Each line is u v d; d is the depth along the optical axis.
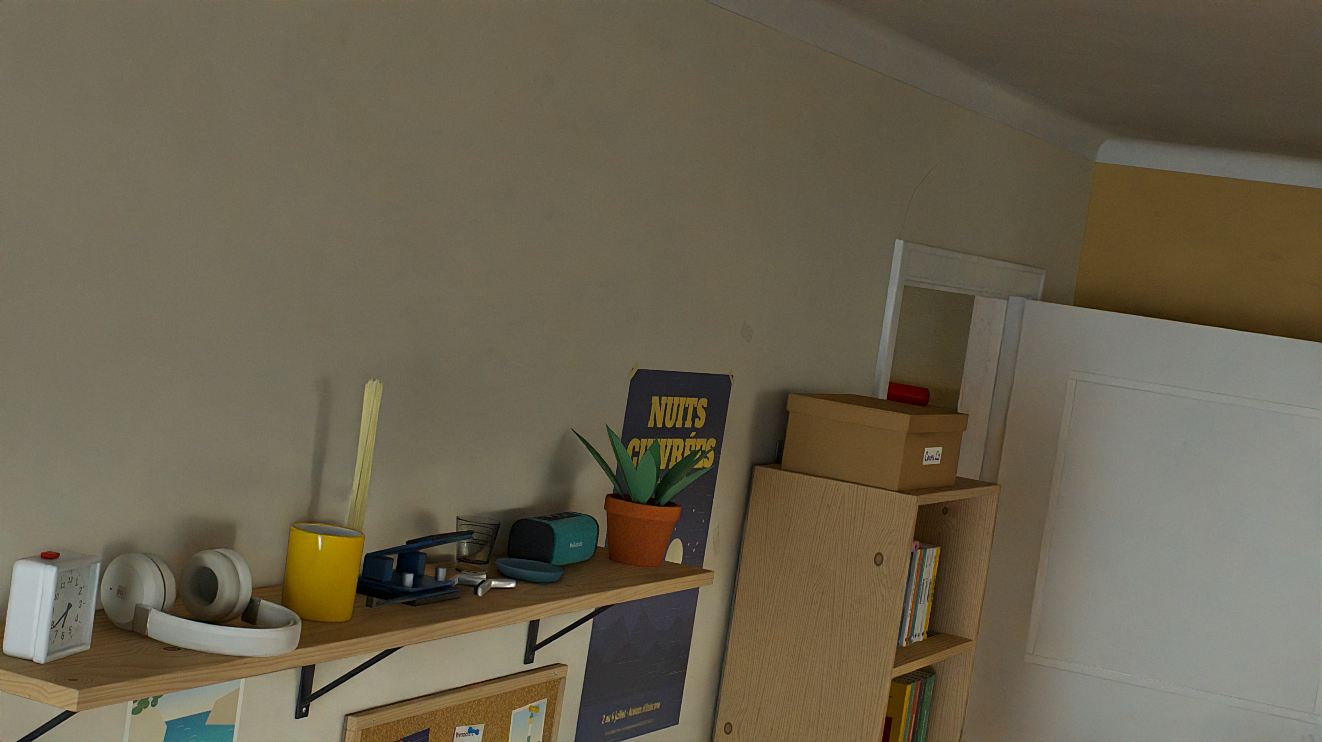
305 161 2.454
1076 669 5.163
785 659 3.777
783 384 3.899
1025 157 5.067
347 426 2.620
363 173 2.565
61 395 2.143
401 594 2.526
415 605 2.521
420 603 2.529
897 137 4.242
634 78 3.169
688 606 3.662
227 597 2.231
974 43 3.967
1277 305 5.462
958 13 3.571
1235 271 5.506
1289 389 4.983
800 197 3.831
